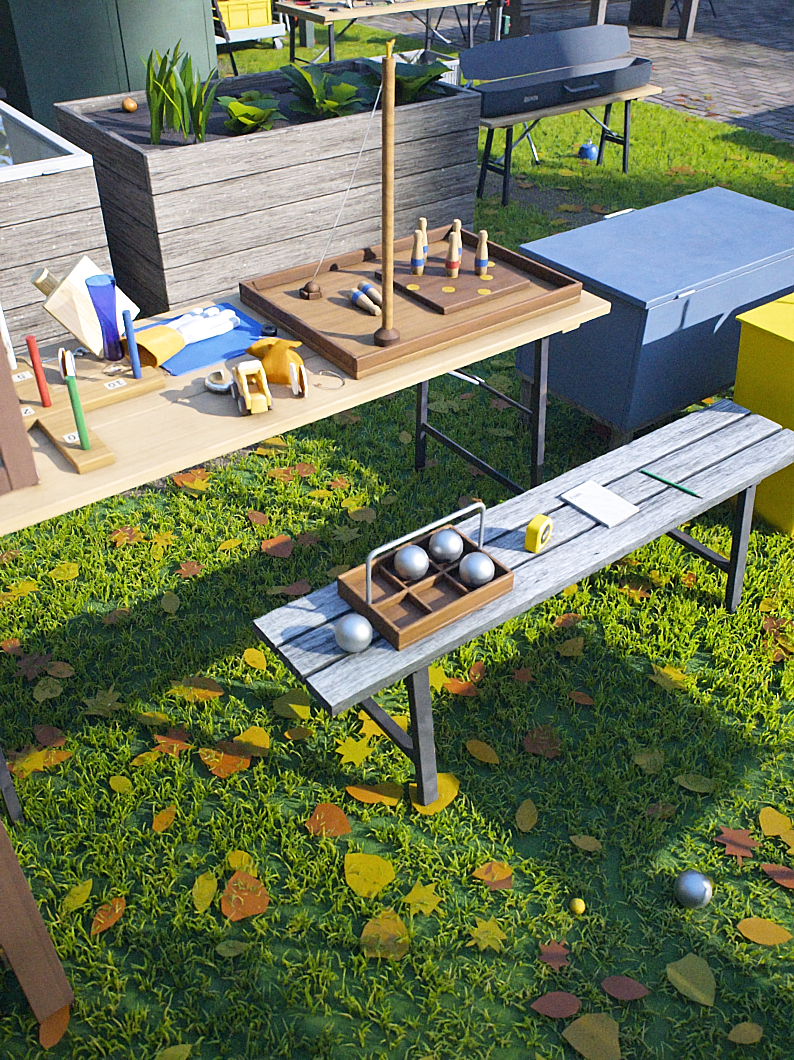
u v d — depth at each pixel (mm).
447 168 4253
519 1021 1710
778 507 2777
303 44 8151
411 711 1919
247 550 2739
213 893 1879
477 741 2188
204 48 5737
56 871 1938
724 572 2708
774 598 2583
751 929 1837
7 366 1020
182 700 2307
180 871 1941
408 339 2136
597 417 2966
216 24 5926
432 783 2029
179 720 2251
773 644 2427
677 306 2720
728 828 2019
